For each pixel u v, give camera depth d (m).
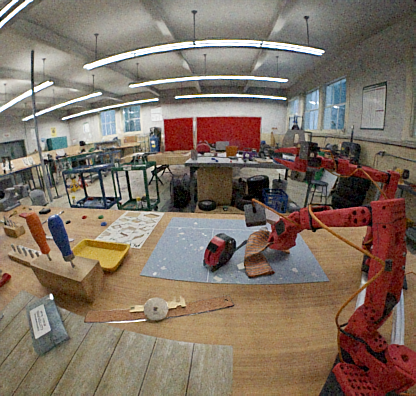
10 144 5.432
